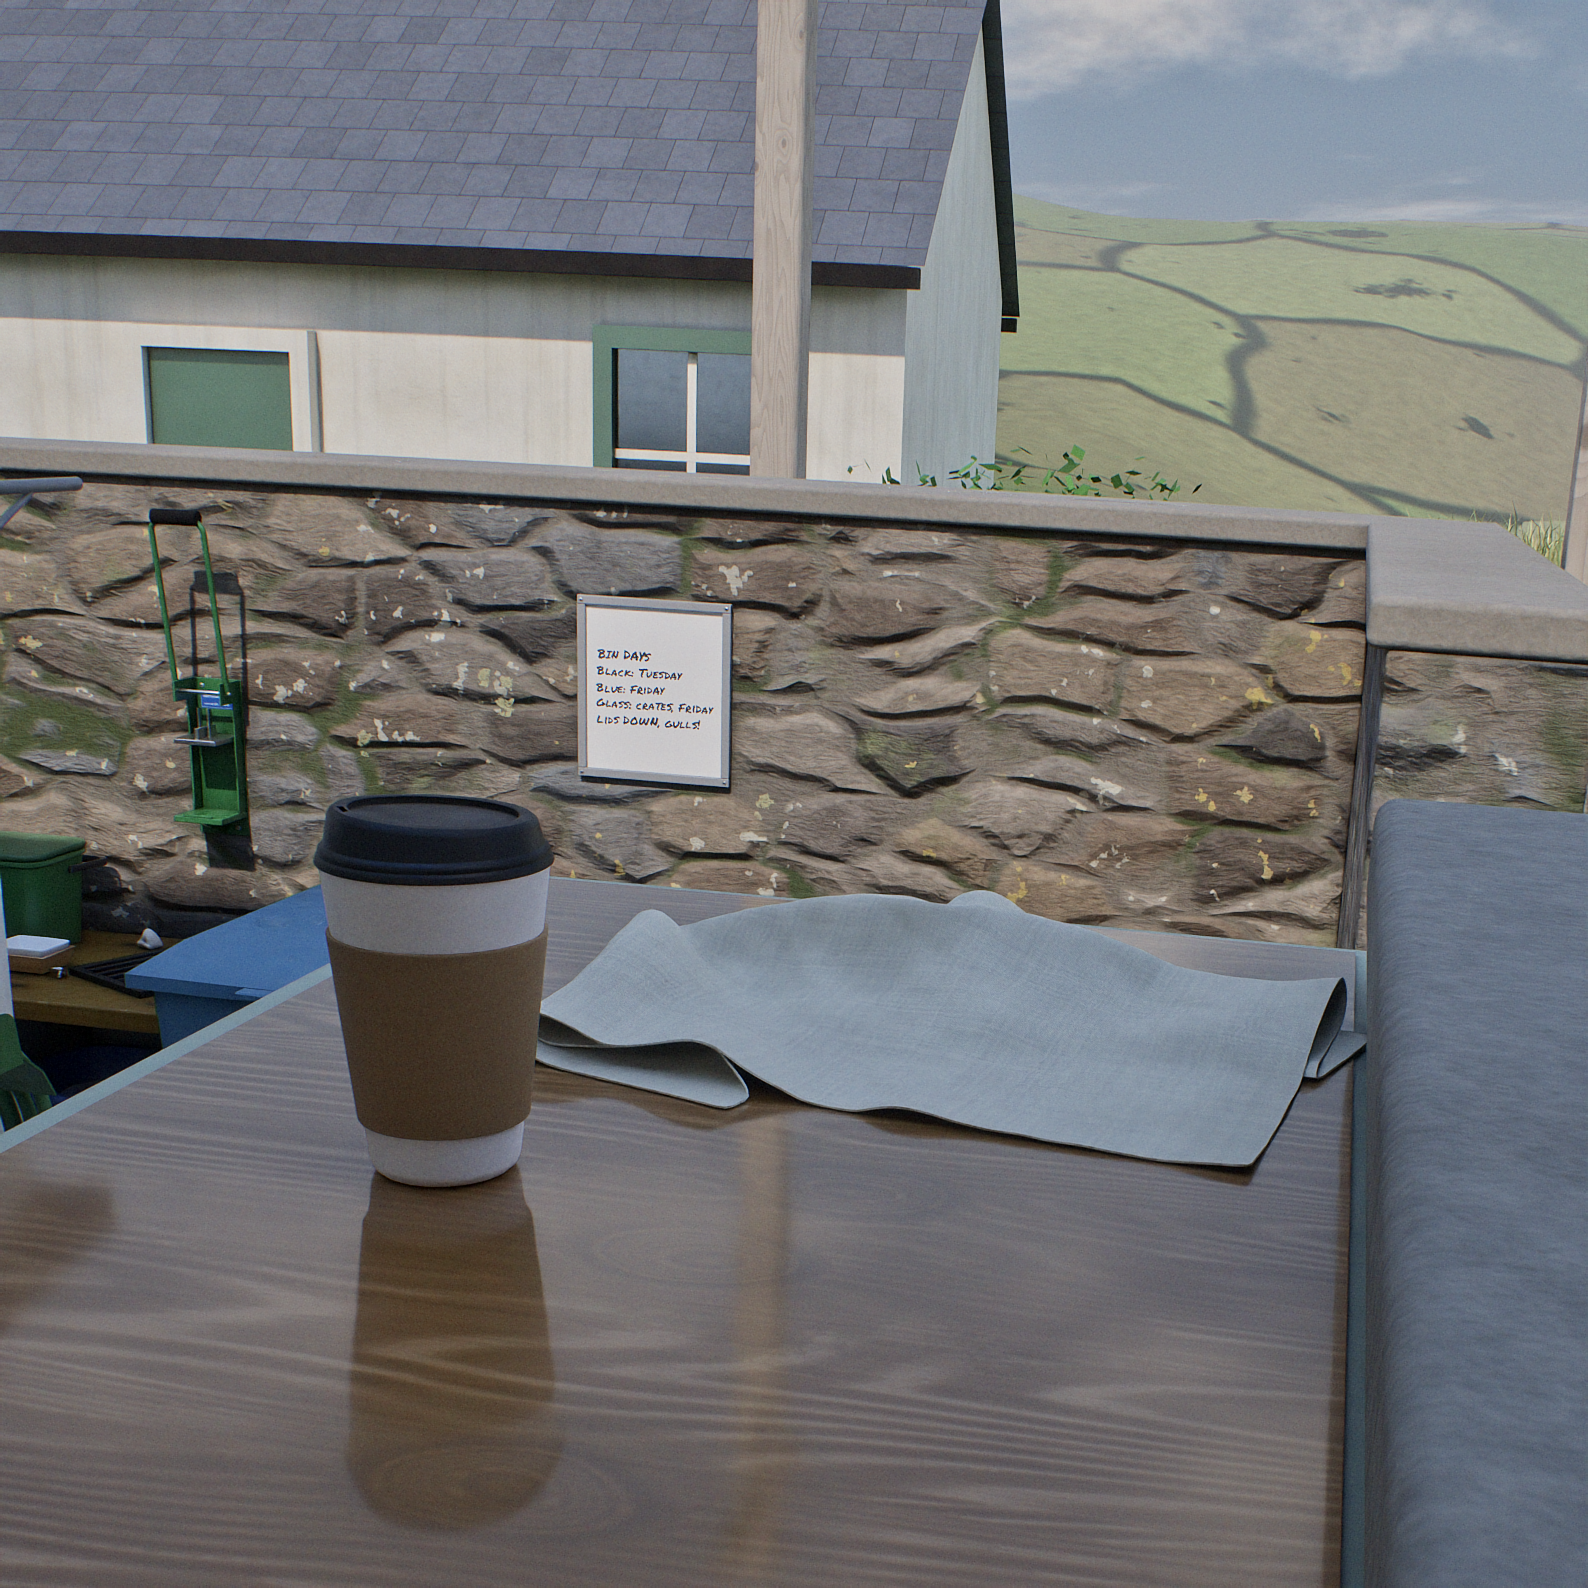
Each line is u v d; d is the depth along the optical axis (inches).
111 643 154.04
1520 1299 14.30
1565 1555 11.04
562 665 148.43
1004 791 145.52
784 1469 17.69
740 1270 21.66
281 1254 21.43
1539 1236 15.45
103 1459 17.21
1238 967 34.72
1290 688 139.96
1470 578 86.50
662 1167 24.41
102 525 151.39
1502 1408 12.68
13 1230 21.64
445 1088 22.73
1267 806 142.60
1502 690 74.92
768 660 145.70
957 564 141.41
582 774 150.03
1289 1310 21.40
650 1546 16.39
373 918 21.99
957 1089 27.57
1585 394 111.48
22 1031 154.65
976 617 142.25
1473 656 74.96
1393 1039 20.70
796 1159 24.90
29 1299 20.07
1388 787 76.67
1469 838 30.54
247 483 148.61
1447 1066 19.48
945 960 31.11
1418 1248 15.22
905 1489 17.47
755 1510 17.01
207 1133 24.69
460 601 148.34
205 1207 22.51
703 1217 23.00
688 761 148.65
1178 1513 17.32
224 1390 18.50
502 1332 19.95
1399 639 75.02
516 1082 23.32
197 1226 22.00
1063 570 140.28
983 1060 28.84
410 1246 21.80
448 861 21.84
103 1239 21.54
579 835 152.05
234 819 154.28
